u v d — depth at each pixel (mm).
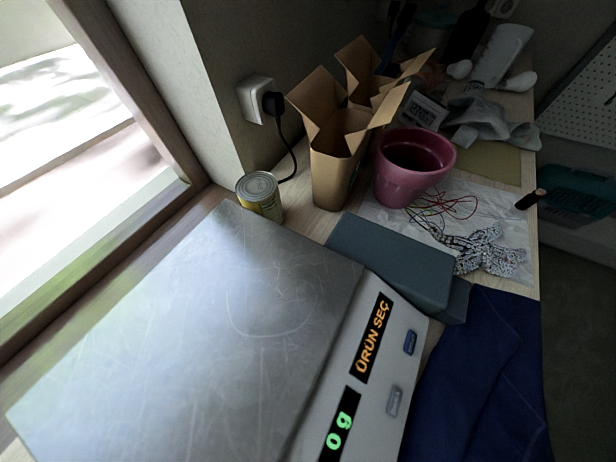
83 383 198
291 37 434
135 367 204
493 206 448
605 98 823
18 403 191
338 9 540
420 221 430
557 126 1034
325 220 437
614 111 910
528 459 229
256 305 235
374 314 253
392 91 318
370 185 488
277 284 247
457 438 232
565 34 844
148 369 203
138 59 361
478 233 388
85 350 213
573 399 880
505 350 290
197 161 549
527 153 542
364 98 499
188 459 169
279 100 376
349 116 406
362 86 456
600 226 1183
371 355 237
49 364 370
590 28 806
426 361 299
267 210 364
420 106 570
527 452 235
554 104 983
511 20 884
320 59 564
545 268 1198
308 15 451
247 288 245
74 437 178
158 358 208
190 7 260
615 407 864
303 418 193
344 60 379
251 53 365
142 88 383
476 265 361
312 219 439
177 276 255
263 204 347
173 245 499
